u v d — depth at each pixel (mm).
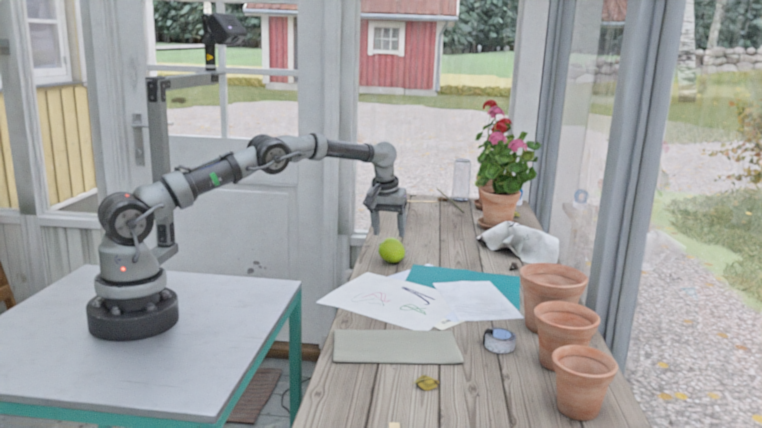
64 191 4126
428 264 1608
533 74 2282
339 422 929
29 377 991
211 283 1399
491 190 1982
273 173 1259
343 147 1365
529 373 1089
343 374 1064
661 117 1261
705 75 17261
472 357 1138
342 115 2393
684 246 4514
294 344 1453
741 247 4374
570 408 952
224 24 1457
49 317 1202
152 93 1268
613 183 1311
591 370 992
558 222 5019
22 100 2499
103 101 2452
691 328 3163
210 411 920
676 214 5358
